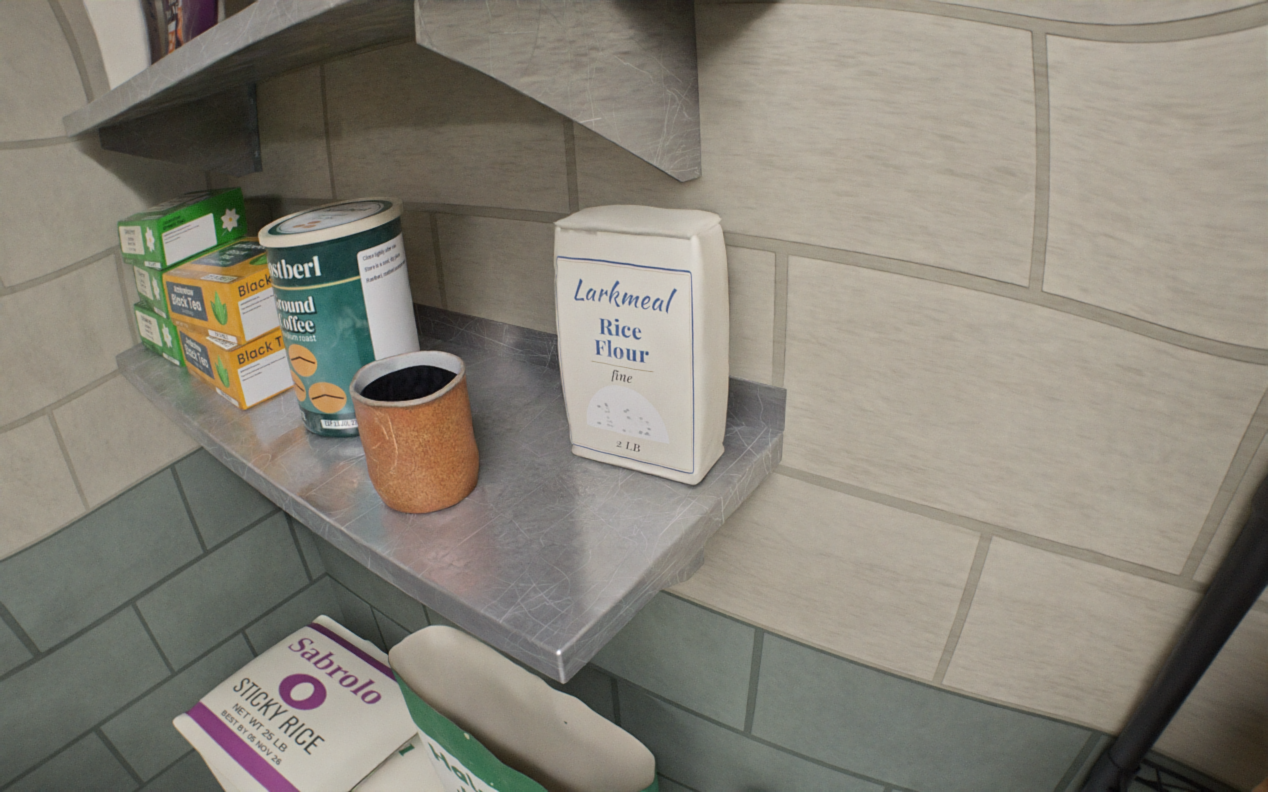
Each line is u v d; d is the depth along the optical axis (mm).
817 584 658
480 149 691
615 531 504
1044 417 465
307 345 600
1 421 780
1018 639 541
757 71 497
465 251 762
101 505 950
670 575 494
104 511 956
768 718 778
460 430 522
